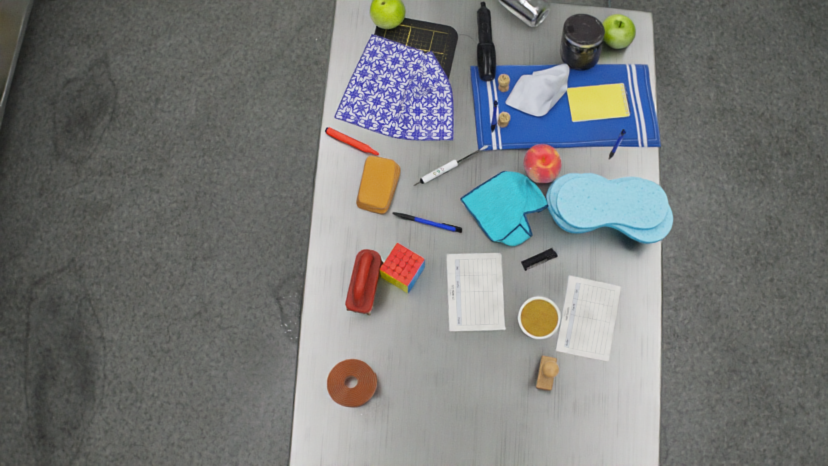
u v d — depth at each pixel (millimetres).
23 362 2480
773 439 2413
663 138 2683
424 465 1555
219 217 2611
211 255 2577
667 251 2578
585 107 1742
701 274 2558
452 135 1734
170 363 2484
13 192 2637
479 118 1742
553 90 1730
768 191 2633
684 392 2457
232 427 2432
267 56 2765
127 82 2744
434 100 1752
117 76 2751
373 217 1688
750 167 2656
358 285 1550
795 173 2651
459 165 1718
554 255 1658
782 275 2556
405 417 1580
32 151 2677
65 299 2537
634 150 1727
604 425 1573
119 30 2801
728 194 2630
